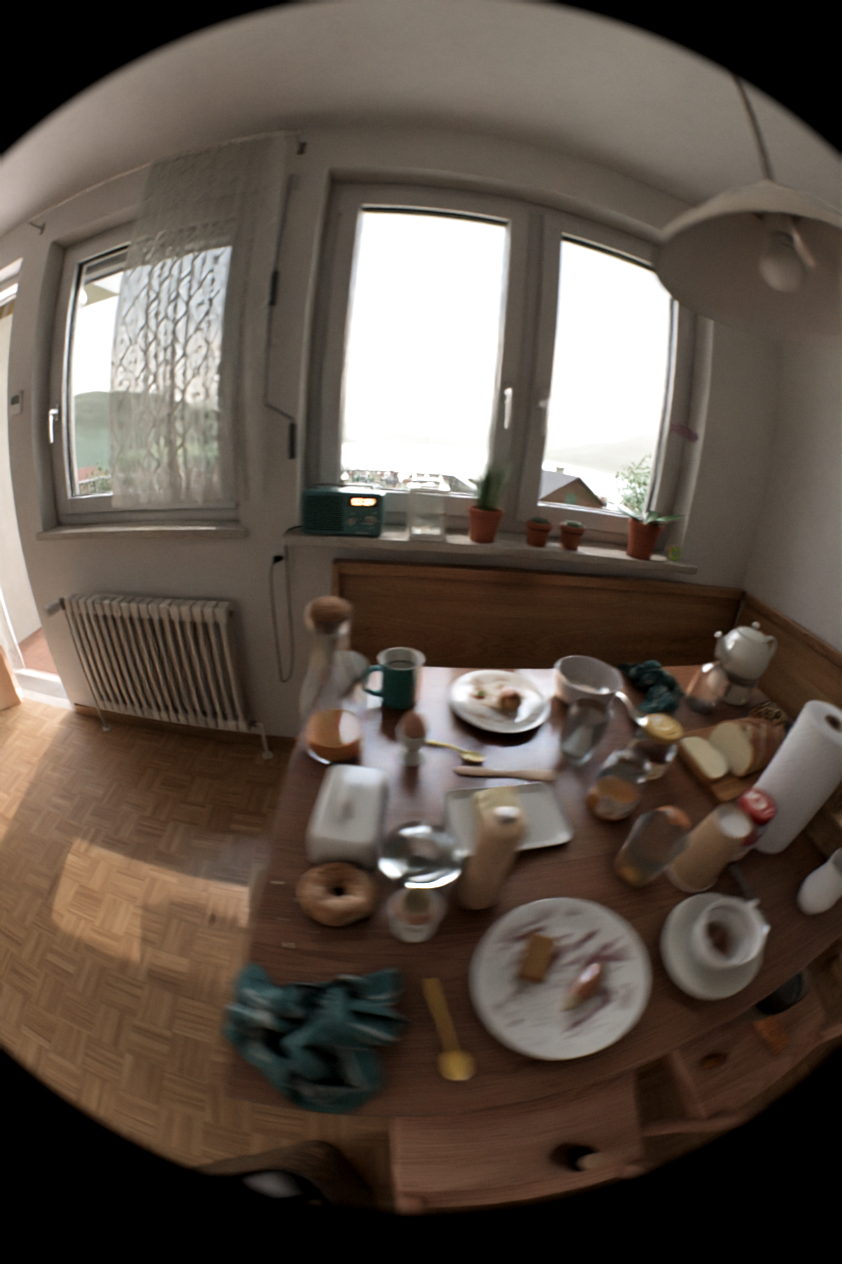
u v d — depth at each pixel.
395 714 0.710
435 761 0.605
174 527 1.128
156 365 0.828
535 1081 0.166
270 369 0.964
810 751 0.336
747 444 1.105
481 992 0.259
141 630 1.176
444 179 0.758
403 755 0.603
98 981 0.466
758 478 1.162
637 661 1.387
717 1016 0.179
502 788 0.507
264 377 0.940
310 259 0.827
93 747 1.272
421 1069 0.186
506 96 0.436
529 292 0.981
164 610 1.145
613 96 0.332
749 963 0.218
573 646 1.341
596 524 1.303
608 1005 0.232
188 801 1.174
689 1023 0.185
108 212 0.600
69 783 1.059
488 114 0.529
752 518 1.233
